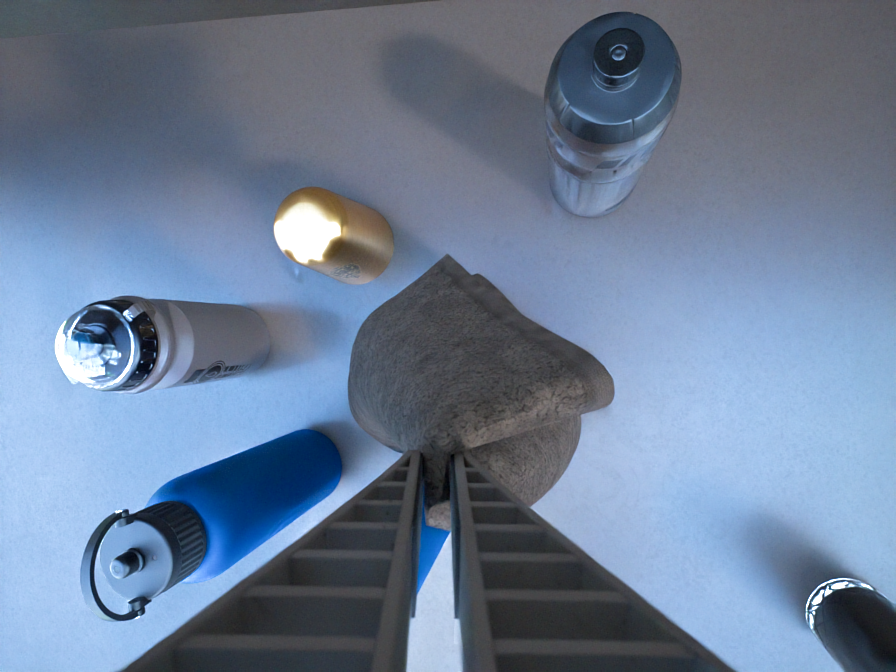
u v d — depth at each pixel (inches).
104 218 23.86
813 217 18.06
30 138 24.64
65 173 24.27
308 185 21.83
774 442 18.38
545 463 9.42
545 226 19.89
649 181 19.12
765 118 18.33
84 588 11.55
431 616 20.95
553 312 19.86
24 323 24.82
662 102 11.07
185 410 23.12
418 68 20.83
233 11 30.20
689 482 18.95
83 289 24.13
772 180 18.31
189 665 2.84
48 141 24.44
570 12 19.63
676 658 2.82
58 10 31.04
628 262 19.30
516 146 20.08
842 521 17.98
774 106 18.27
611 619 3.35
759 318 18.43
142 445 23.58
